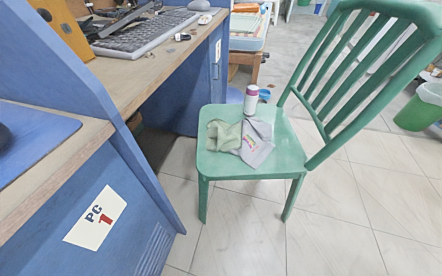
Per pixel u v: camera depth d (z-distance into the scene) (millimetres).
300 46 2445
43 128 227
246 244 759
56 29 313
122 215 357
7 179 175
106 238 324
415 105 1145
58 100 241
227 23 832
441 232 786
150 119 1172
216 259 723
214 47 771
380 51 369
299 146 592
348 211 850
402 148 1122
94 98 214
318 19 3479
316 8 3745
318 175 992
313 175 993
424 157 1070
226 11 747
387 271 691
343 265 704
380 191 921
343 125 1281
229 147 564
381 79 355
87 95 213
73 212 246
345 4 459
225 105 770
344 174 995
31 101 265
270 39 2682
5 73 229
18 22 161
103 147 275
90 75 203
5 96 276
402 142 1158
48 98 245
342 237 773
